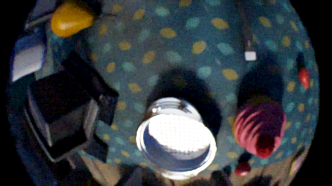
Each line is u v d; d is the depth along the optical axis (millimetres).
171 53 163
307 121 114
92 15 156
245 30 121
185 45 155
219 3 126
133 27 167
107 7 168
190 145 191
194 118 146
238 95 152
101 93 202
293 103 124
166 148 207
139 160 236
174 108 149
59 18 131
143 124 169
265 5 103
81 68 205
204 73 158
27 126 858
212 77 156
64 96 170
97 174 322
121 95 203
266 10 106
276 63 123
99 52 194
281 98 131
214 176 81
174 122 189
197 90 167
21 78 854
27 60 190
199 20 141
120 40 178
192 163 183
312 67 91
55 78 180
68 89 183
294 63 111
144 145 188
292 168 127
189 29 148
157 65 173
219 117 167
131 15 162
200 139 182
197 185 216
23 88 891
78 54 210
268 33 116
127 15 164
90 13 153
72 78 203
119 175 279
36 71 296
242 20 119
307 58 94
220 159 185
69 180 295
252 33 125
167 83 176
